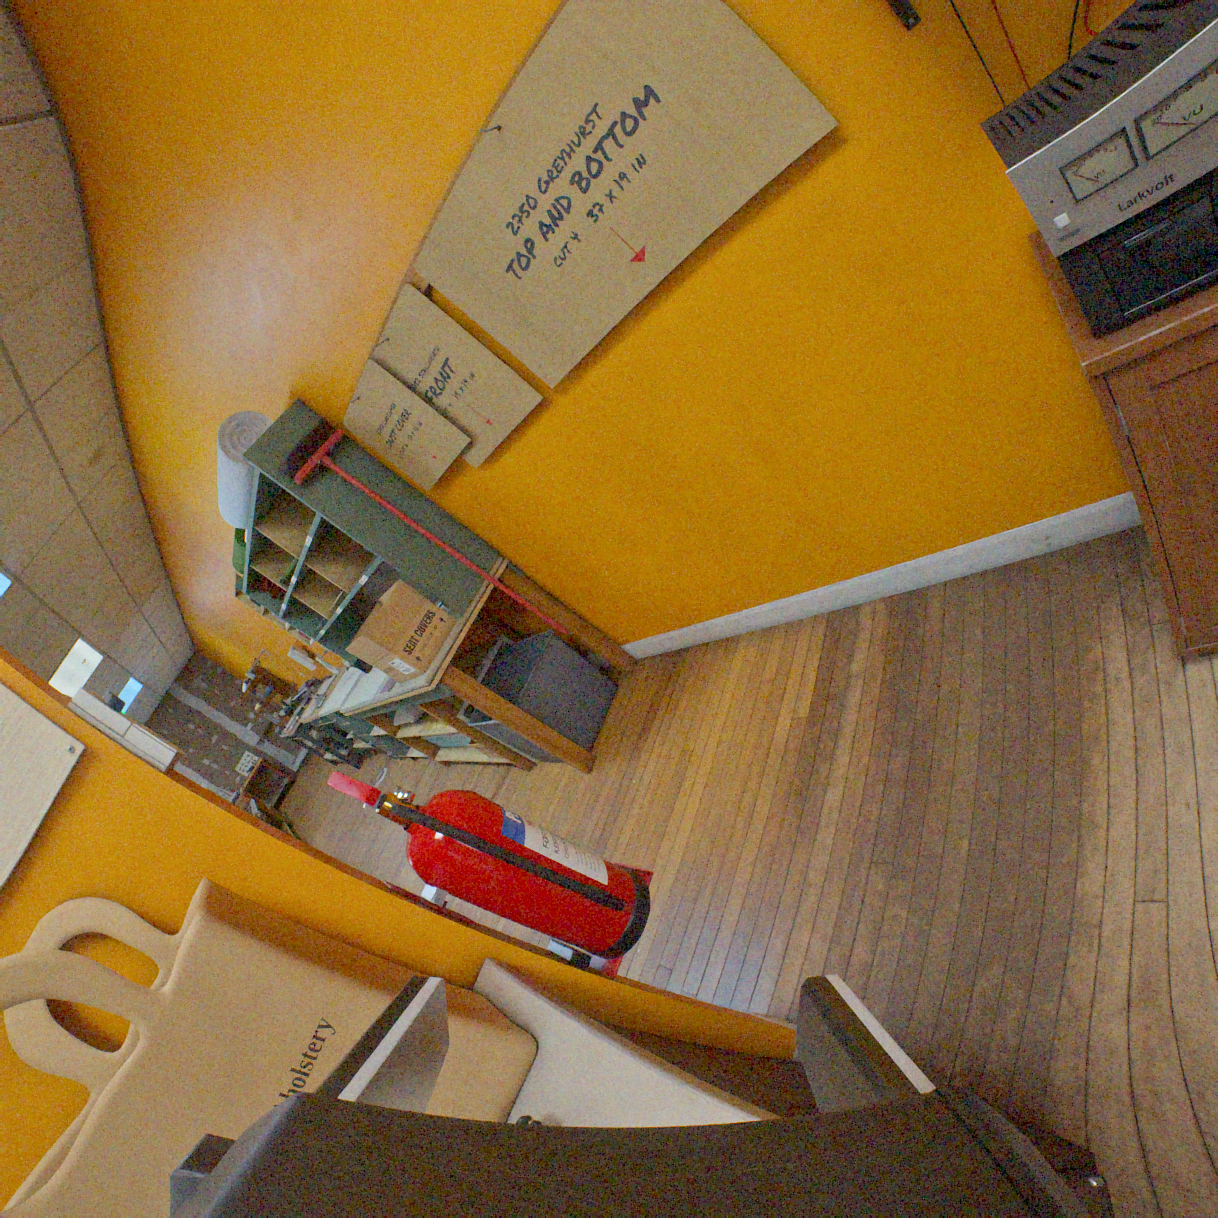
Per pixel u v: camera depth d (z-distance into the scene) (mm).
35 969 283
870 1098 71
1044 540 1277
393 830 3955
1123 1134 556
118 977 315
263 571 2905
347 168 1155
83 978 300
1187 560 675
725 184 922
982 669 1284
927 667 1424
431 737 3585
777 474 1490
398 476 2189
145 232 1507
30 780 430
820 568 1722
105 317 2002
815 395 1252
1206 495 590
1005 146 486
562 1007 524
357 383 1787
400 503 2169
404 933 633
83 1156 270
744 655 2088
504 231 1158
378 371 1660
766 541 1719
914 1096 55
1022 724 1119
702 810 1766
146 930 447
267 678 7732
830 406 1259
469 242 1209
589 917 783
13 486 2088
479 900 728
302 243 1389
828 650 1761
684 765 1972
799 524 1607
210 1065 332
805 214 938
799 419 1323
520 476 1915
